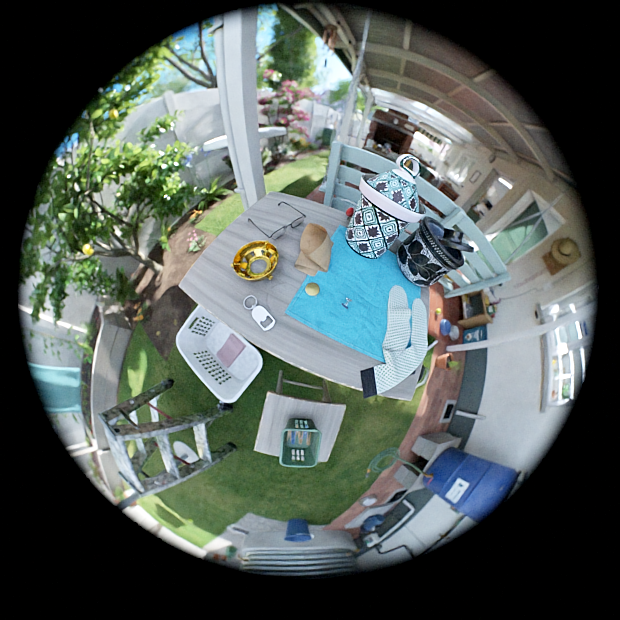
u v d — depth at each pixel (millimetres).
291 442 325
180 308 910
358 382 224
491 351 554
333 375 228
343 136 1178
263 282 292
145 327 758
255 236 344
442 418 611
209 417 446
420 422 641
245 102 174
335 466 495
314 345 250
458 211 276
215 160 1333
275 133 536
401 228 229
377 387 218
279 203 396
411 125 1360
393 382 219
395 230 235
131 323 719
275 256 303
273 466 469
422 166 2359
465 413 446
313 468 476
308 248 320
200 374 540
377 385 219
